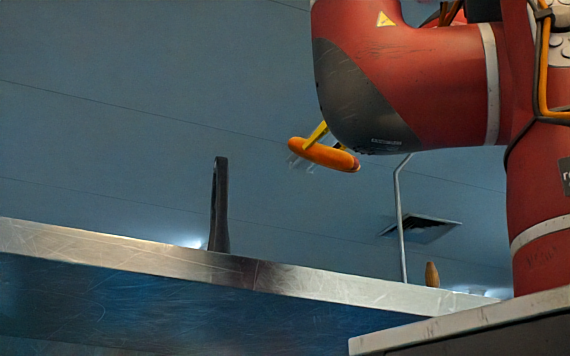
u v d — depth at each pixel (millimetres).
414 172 5004
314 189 5233
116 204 5467
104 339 1180
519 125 733
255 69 4010
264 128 4533
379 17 860
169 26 3705
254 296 996
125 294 993
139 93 4217
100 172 5039
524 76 745
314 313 1057
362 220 5676
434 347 579
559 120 664
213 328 1124
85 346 1210
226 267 976
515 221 687
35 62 3972
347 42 852
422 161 4873
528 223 667
